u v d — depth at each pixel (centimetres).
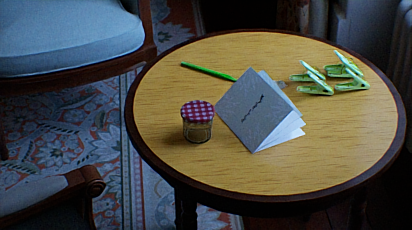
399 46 230.3
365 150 158.8
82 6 238.2
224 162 156.3
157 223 224.2
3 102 272.3
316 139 161.8
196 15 316.5
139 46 237.9
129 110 170.4
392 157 157.3
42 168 244.3
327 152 158.5
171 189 235.4
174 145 160.6
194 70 182.2
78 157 248.1
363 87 174.7
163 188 235.8
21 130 259.7
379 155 157.6
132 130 164.8
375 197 231.4
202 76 180.3
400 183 236.0
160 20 314.0
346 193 150.2
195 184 151.4
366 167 154.7
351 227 170.7
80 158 247.7
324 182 151.4
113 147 251.6
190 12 318.5
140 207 229.5
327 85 173.0
